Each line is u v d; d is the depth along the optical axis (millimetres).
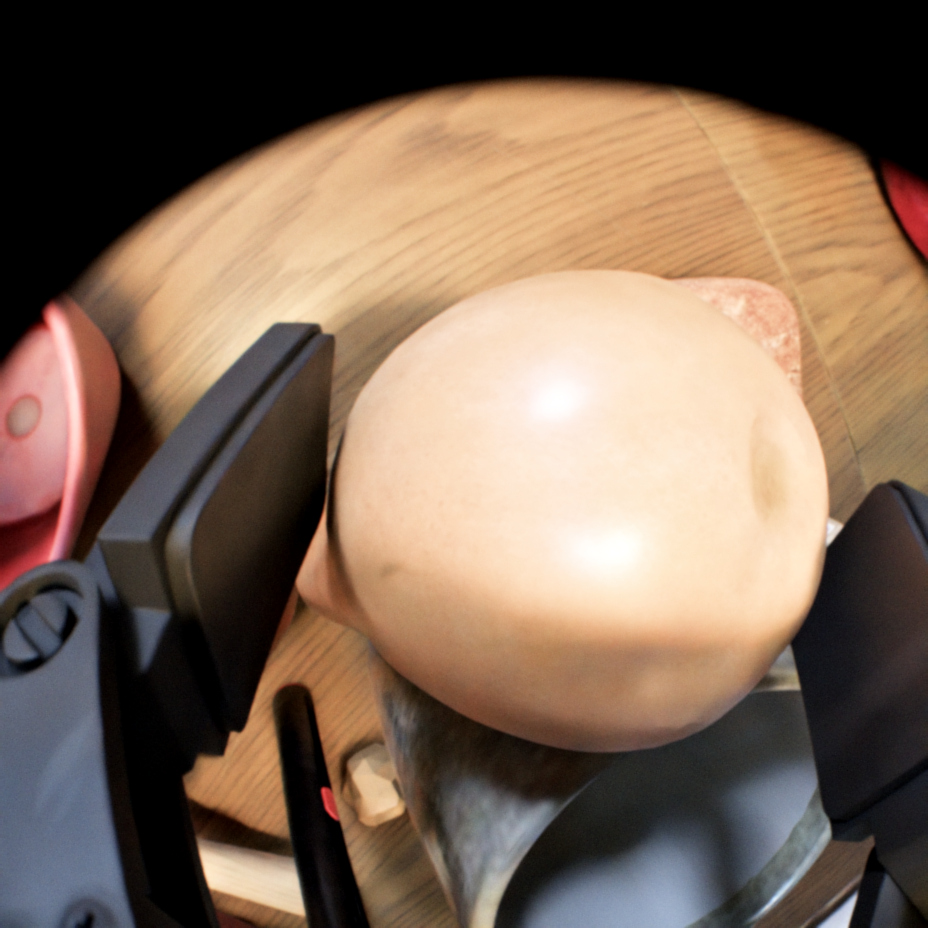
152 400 138
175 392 141
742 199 161
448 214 138
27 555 118
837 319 214
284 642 216
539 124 120
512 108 112
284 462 53
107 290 103
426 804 149
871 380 244
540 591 53
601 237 161
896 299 214
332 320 150
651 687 65
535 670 60
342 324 153
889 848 65
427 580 55
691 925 202
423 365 50
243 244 117
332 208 121
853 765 71
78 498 80
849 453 269
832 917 384
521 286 51
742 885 201
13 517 127
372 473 54
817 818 182
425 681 70
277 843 272
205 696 51
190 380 141
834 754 75
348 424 61
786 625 71
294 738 201
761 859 200
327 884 156
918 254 196
